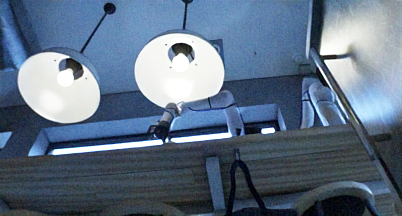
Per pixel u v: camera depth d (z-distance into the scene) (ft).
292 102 11.482
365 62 1.921
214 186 4.385
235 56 12.147
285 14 11.270
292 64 12.620
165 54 7.247
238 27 11.416
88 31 10.831
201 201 4.841
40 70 6.888
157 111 11.484
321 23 2.654
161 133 5.398
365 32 1.865
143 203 3.259
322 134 4.206
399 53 1.517
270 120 11.950
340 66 2.350
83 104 7.393
